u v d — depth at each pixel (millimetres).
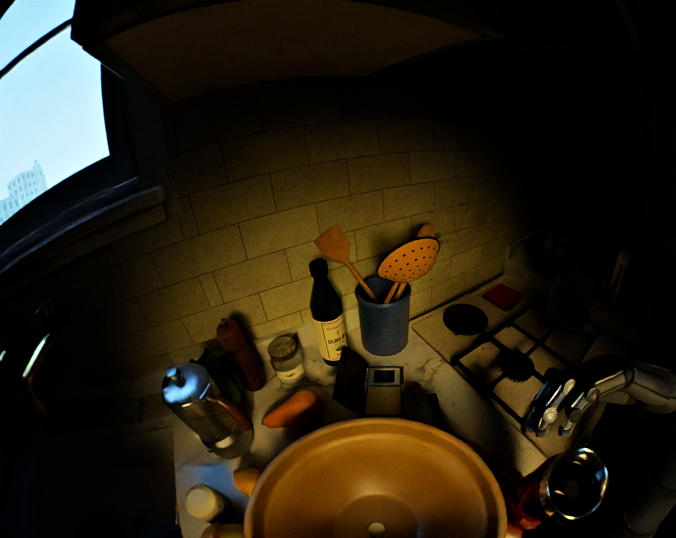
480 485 203
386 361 535
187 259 417
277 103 374
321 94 397
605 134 643
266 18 136
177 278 420
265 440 385
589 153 764
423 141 523
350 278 591
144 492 357
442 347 603
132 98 256
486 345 581
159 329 436
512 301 695
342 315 491
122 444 376
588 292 441
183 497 260
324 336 491
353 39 214
